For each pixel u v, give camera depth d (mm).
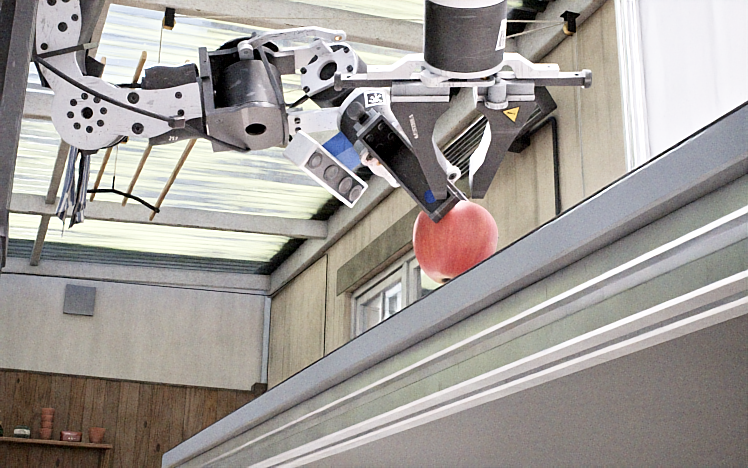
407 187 768
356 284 5193
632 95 1729
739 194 368
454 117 4179
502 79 715
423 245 771
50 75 839
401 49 3592
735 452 1049
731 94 1539
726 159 362
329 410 771
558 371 516
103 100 840
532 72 712
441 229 762
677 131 1655
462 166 3920
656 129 1713
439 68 692
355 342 689
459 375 559
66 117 838
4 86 596
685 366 670
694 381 715
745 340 601
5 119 591
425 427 929
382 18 3304
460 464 1181
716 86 1586
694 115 1623
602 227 429
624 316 423
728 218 373
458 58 682
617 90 3156
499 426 916
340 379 729
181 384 6277
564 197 3369
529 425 908
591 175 3232
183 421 6227
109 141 847
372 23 3528
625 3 1784
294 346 6034
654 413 839
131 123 845
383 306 4971
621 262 430
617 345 465
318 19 3450
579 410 831
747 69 1521
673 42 1698
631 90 1731
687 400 782
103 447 5830
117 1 3218
